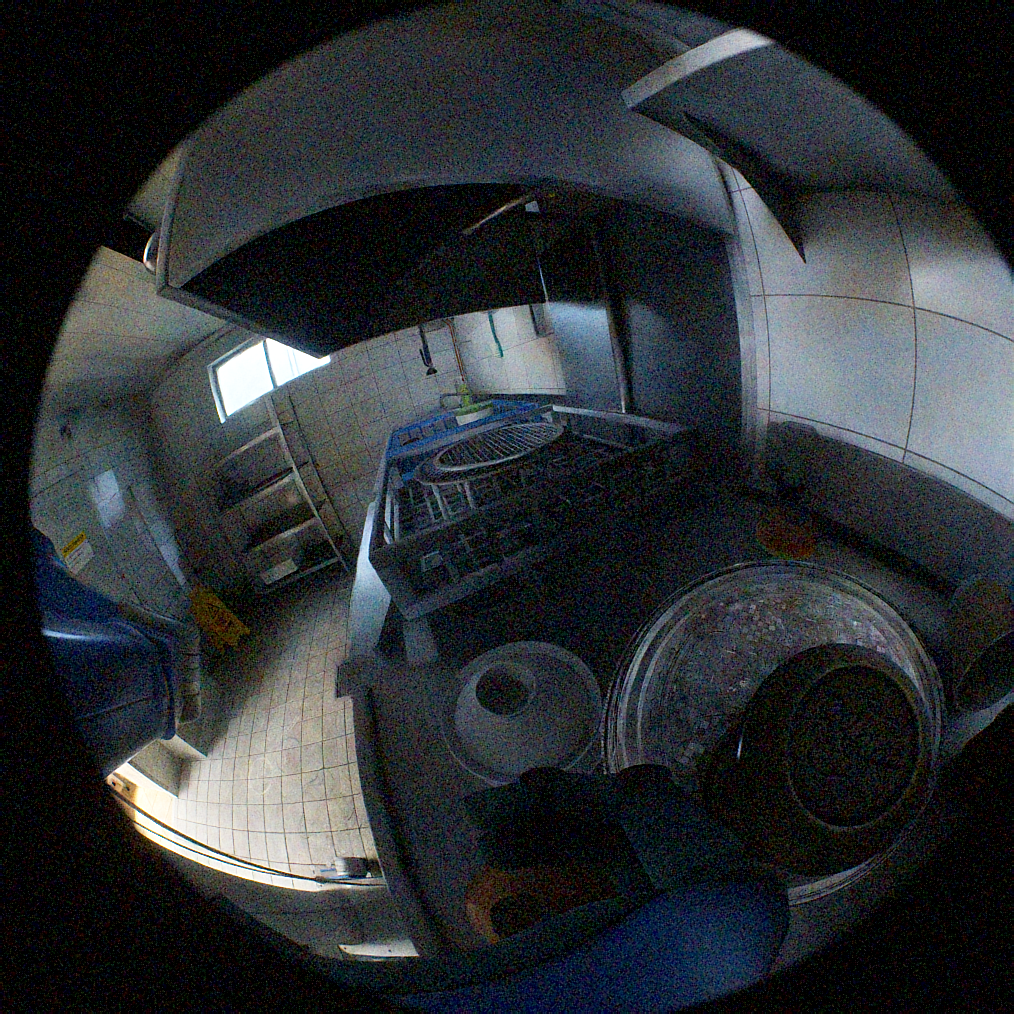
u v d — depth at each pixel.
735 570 0.246
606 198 0.421
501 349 1.297
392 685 0.234
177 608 0.962
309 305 0.444
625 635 0.253
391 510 0.606
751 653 0.178
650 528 0.412
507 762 0.118
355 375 1.905
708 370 0.434
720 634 0.203
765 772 0.059
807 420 0.341
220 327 1.047
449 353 2.208
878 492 0.251
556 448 0.455
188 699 0.075
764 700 0.087
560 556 0.713
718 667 0.178
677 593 0.243
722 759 0.112
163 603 0.815
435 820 0.120
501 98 0.078
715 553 0.318
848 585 0.183
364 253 0.467
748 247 0.274
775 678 0.094
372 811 0.112
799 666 0.091
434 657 0.265
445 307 0.634
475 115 0.085
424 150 0.094
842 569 0.229
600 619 0.276
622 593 0.300
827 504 0.333
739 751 0.075
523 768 0.116
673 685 0.177
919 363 0.132
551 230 0.624
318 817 0.467
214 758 0.469
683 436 0.419
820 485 0.348
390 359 1.997
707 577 0.247
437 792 0.142
